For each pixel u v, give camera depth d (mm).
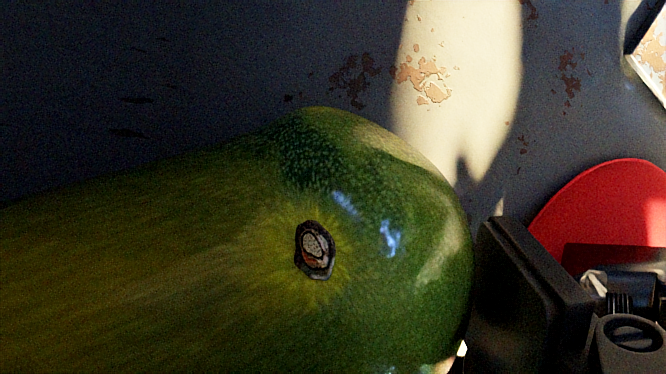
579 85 155
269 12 83
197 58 79
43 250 52
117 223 53
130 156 79
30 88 75
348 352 55
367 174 69
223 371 50
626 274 124
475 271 87
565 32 148
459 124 127
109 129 77
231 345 50
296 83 92
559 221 145
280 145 61
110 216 53
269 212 55
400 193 71
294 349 52
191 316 50
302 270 54
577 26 151
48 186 77
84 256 51
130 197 55
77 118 77
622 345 65
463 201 132
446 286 73
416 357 65
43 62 75
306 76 94
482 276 92
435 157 124
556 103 150
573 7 149
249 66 83
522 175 145
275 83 87
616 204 154
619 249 134
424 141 121
